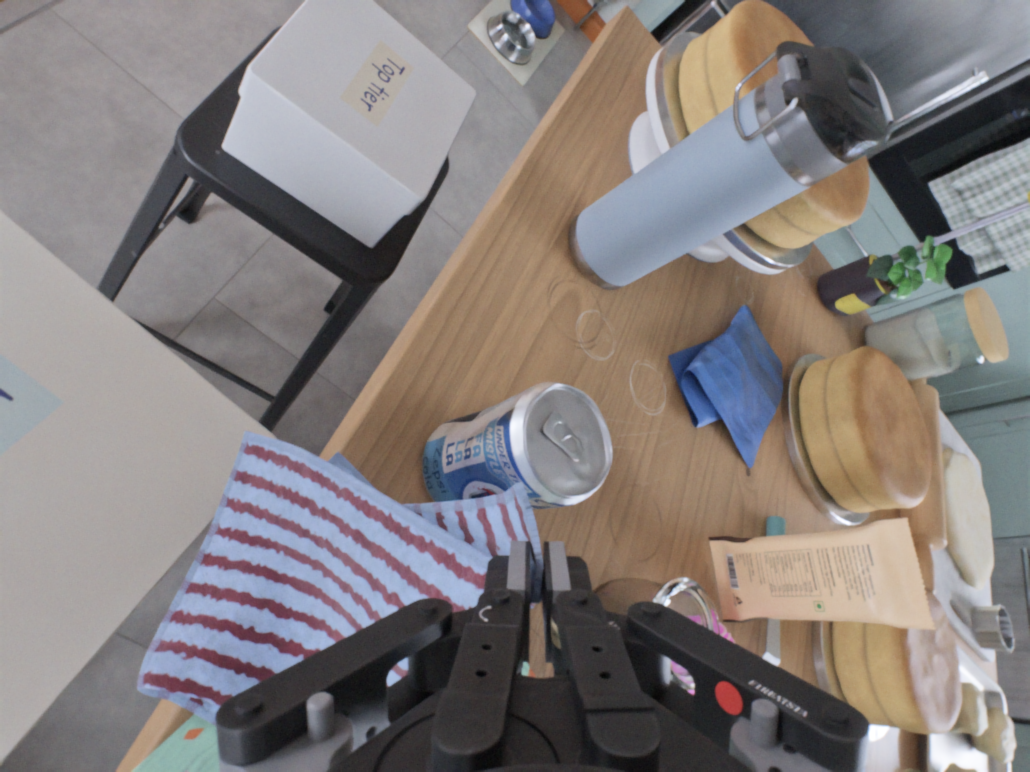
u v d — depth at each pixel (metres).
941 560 0.869
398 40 0.664
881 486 0.649
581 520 0.469
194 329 1.179
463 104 0.701
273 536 0.321
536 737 0.107
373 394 0.389
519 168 0.537
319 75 0.585
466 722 0.099
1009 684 1.747
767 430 0.678
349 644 0.134
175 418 0.410
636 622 0.146
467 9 1.964
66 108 1.136
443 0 1.902
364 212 0.668
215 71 1.351
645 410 0.553
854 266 0.825
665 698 0.146
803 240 0.609
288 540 0.316
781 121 0.381
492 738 0.095
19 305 0.371
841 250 2.051
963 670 0.838
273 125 0.591
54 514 0.355
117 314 0.404
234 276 1.256
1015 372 2.170
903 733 0.692
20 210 1.047
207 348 1.185
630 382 0.549
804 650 0.610
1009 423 2.249
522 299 0.493
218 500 0.413
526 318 0.490
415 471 0.391
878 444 0.652
